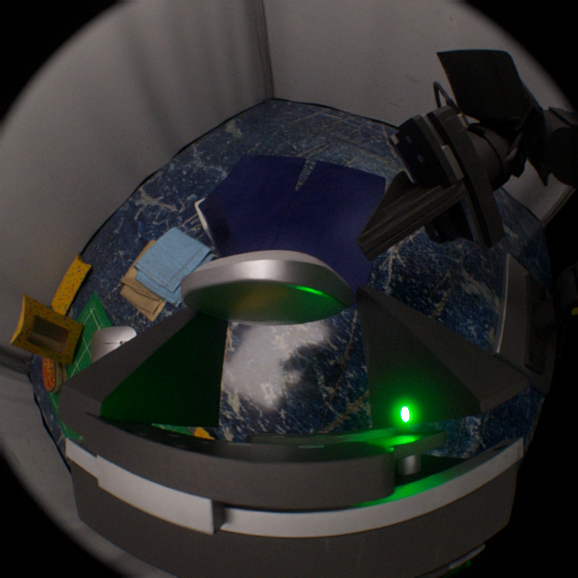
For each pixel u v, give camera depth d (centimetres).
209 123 51.0
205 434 21.0
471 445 18.2
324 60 40.7
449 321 26.3
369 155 42.1
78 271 32.2
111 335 25.8
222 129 52.1
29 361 24.6
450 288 28.3
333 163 40.4
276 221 34.5
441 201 10.0
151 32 15.7
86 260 35.9
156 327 6.8
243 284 5.8
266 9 26.1
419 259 30.6
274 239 33.0
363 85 42.1
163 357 5.5
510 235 32.0
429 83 31.2
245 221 35.0
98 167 30.8
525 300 24.1
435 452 19.0
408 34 20.9
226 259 6.6
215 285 6.1
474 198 10.1
